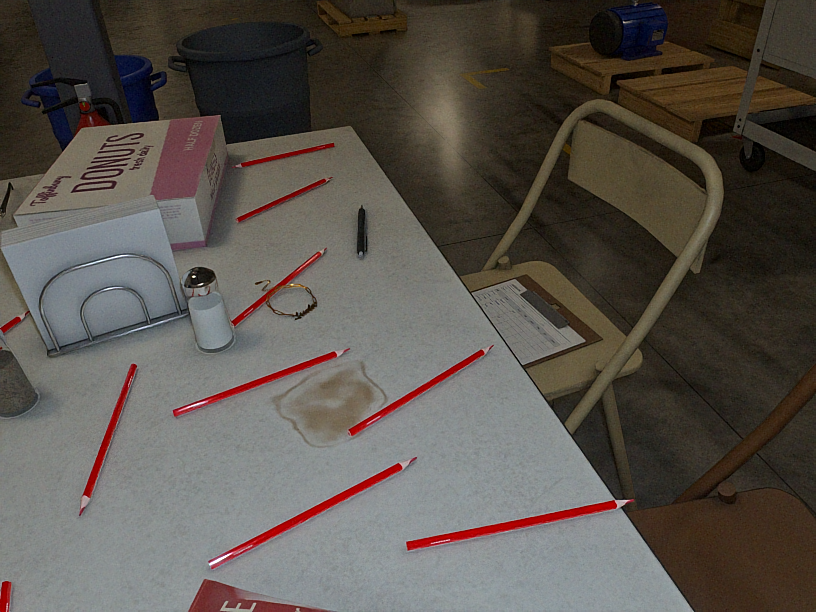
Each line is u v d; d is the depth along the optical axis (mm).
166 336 668
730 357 1706
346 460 524
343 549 457
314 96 3650
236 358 635
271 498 496
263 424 560
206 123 986
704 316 1856
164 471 521
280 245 813
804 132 2544
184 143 921
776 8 2286
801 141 2469
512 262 2133
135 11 6040
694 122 2843
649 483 1385
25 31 5570
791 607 690
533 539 458
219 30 2439
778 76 3677
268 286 737
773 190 2493
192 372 620
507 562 444
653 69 3489
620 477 1199
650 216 1030
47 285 607
